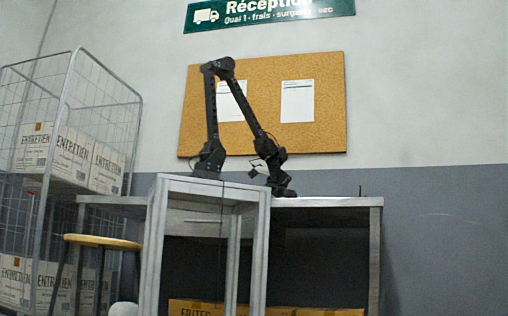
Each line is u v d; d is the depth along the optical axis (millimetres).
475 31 2460
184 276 2503
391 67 2555
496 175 2154
